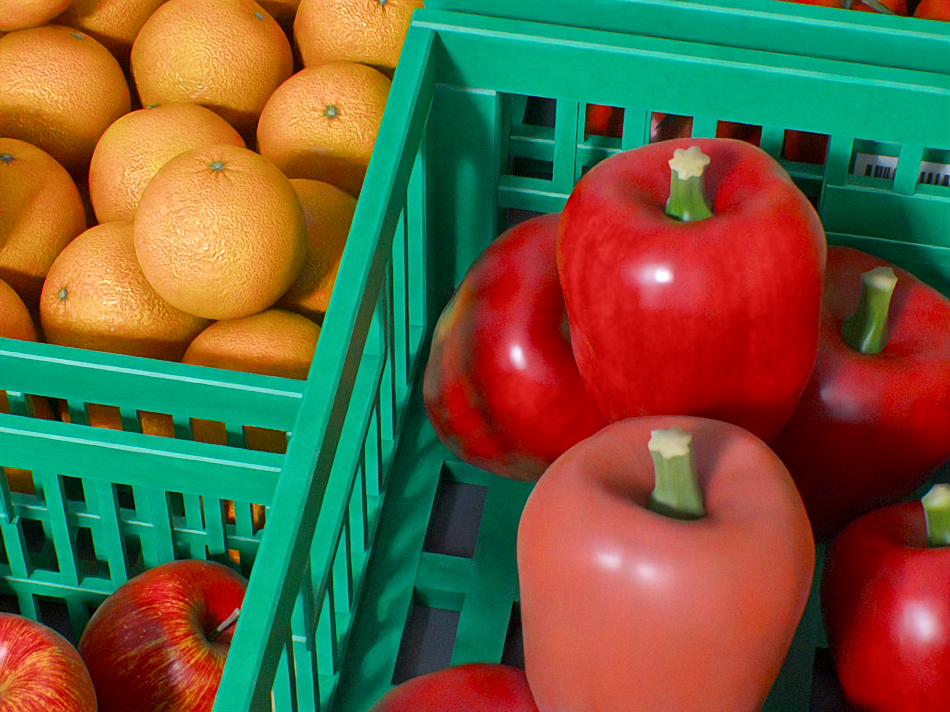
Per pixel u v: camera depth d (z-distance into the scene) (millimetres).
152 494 1005
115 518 1023
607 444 669
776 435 757
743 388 728
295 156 1166
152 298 1093
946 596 711
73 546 1050
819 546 828
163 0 1252
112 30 1236
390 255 773
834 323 795
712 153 742
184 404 1017
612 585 636
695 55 782
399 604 811
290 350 1065
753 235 706
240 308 1060
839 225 828
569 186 837
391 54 1216
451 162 835
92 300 1091
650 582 631
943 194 812
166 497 1007
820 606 827
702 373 718
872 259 812
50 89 1175
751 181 730
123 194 1147
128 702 975
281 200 1055
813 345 737
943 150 827
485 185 841
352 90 1168
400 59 780
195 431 1070
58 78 1177
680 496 656
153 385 1011
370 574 818
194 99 1198
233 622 996
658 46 785
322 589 721
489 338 783
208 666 967
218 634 995
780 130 800
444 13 794
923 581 714
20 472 1134
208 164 1053
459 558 824
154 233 1048
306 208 1117
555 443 793
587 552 637
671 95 794
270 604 644
